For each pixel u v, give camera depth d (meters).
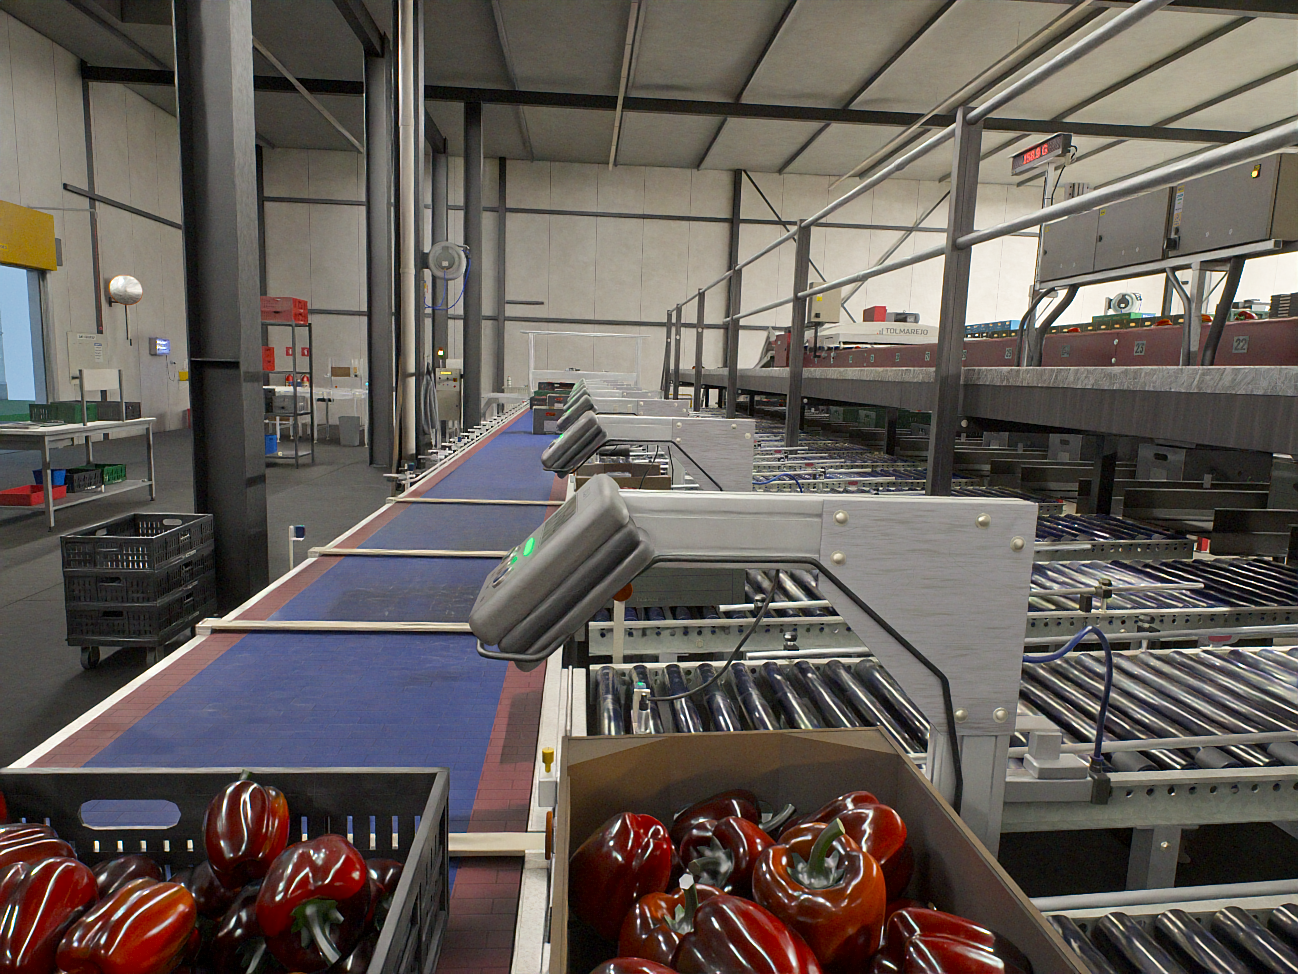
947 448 3.137
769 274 19.020
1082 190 5.069
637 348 13.262
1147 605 1.960
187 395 16.671
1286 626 1.625
